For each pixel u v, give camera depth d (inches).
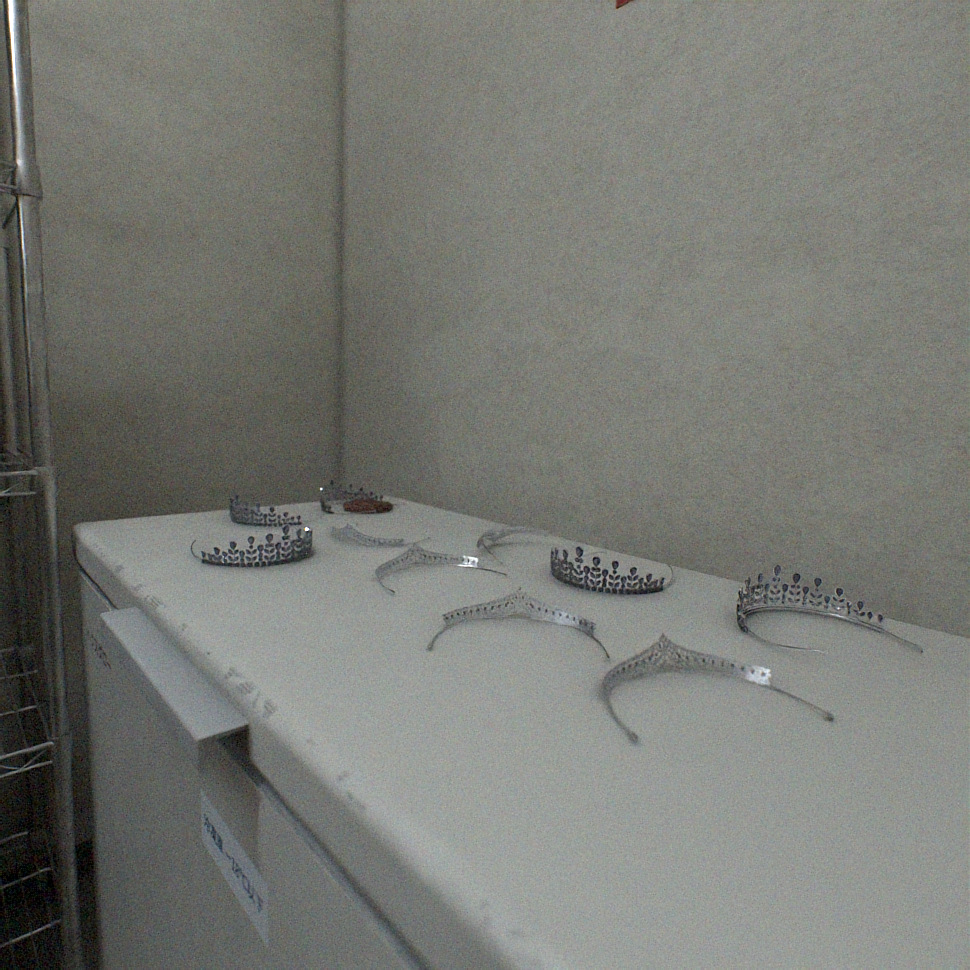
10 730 49.00
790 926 9.72
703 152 33.89
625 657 19.94
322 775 13.72
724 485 34.20
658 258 36.33
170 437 54.18
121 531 34.86
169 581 26.07
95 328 49.42
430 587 26.61
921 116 26.57
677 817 12.21
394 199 55.56
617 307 38.67
